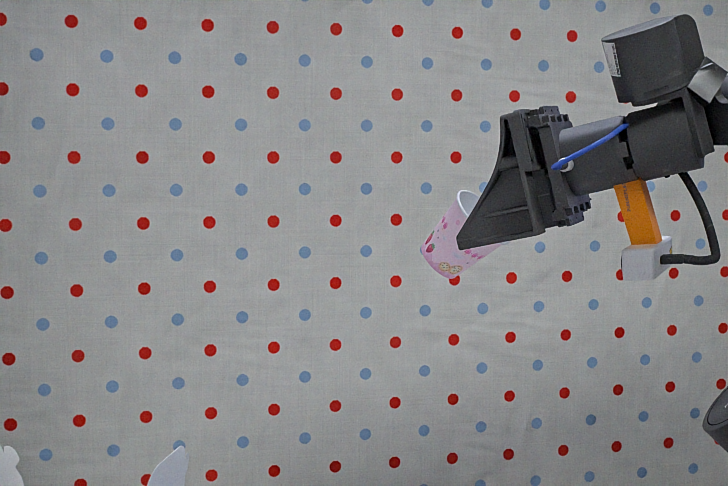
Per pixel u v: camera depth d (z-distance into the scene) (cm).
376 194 123.6
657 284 133.3
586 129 89.3
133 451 119.4
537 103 127.4
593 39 128.4
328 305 123.4
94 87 115.0
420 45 123.3
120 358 118.2
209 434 121.4
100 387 117.9
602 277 131.4
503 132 88.2
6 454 93.7
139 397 119.1
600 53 128.8
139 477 119.9
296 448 124.0
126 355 118.3
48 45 113.5
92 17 114.3
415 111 123.8
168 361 119.5
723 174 134.2
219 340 120.7
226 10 117.6
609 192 130.7
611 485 134.3
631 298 132.6
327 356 123.9
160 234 118.1
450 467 128.8
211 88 118.0
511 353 129.4
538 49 126.8
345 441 125.3
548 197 96.4
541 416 131.1
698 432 136.6
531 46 126.6
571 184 89.7
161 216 117.9
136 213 117.2
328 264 123.0
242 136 119.3
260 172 120.1
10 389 115.7
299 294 122.4
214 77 118.0
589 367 132.1
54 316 116.1
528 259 128.9
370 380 125.4
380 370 125.6
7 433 116.0
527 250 128.7
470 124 125.6
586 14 127.9
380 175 123.5
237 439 122.2
